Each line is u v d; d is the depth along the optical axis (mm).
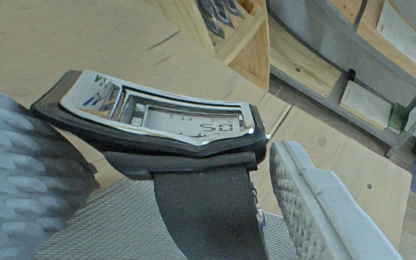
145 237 169
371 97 1349
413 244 1318
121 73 209
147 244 168
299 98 1301
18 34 199
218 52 779
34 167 58
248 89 254
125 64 213
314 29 1241
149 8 239
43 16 208
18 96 186
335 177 69
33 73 193
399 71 991
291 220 67
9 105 63
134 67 215
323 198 58
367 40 922
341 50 1285
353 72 1304
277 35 1156
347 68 1362
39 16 207
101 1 226
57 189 60
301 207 59
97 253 161
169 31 239
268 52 1041
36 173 59
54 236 161
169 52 231
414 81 1013
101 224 166
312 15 1202
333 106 1228
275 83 1261
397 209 294
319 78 1219
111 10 226
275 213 220
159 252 168
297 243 66
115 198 173
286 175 69
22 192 56
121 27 224
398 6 1093
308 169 68
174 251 171
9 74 190
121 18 226
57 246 160
